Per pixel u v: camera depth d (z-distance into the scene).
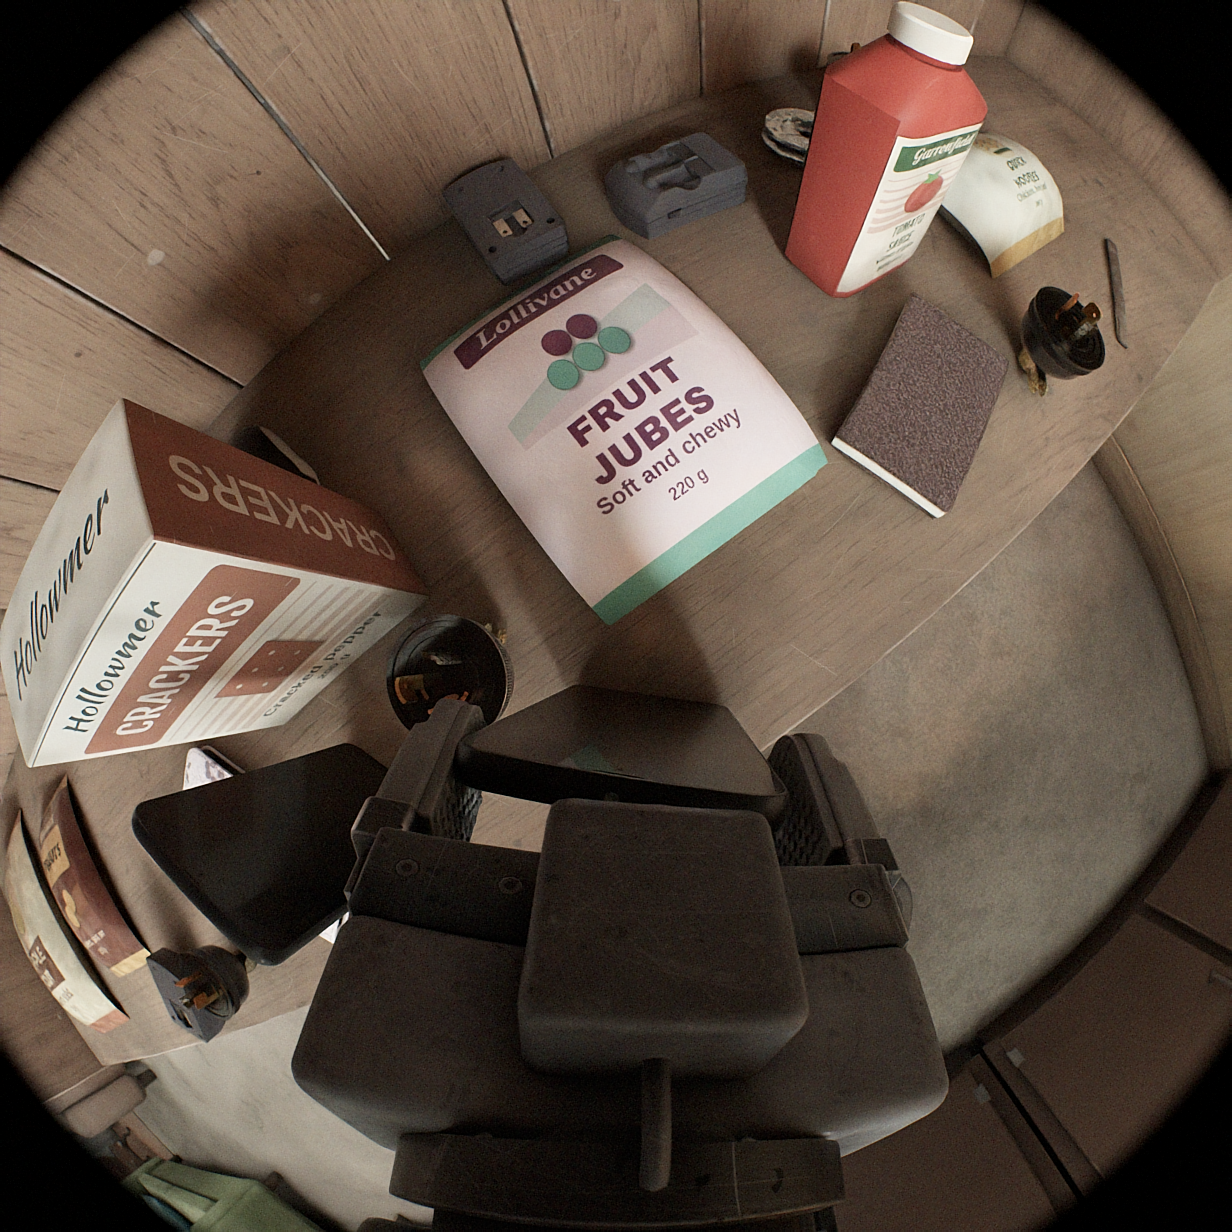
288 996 0.299
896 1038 0.059
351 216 0.259
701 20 0.213
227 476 0.160
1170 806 0.695
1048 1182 0.229
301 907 0.155
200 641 0.164
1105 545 0.749
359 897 0.077
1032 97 0.261
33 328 0.137
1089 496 0.756
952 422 0.251
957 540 0.268
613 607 0.282
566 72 0.230
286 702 0.276
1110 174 0.250
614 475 0.262
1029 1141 0.347
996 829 0.755
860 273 0.248
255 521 0.165
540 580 0.290
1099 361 0.204
